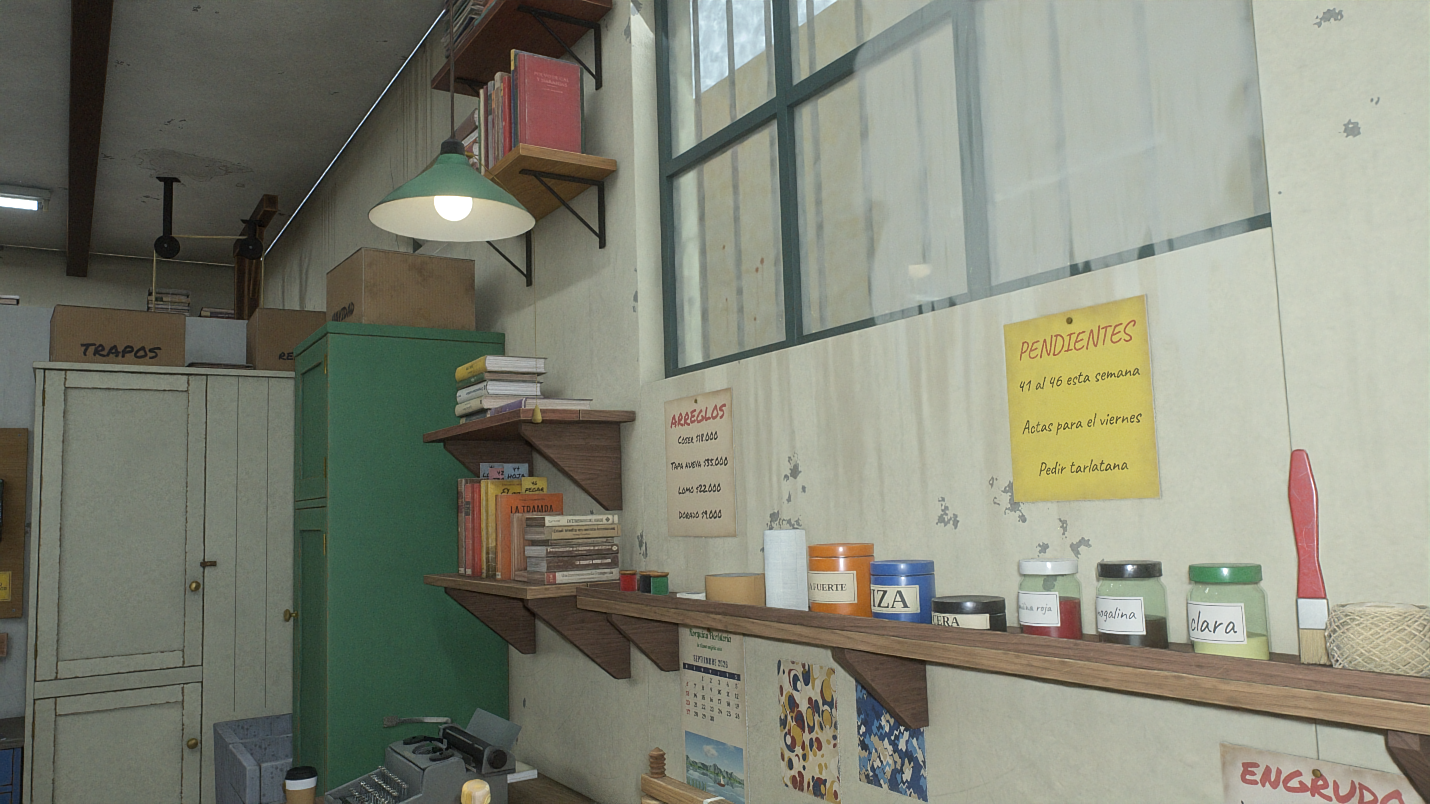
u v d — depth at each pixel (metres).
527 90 2.213
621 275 2.251
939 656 1.168
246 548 3.593
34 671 3.234
